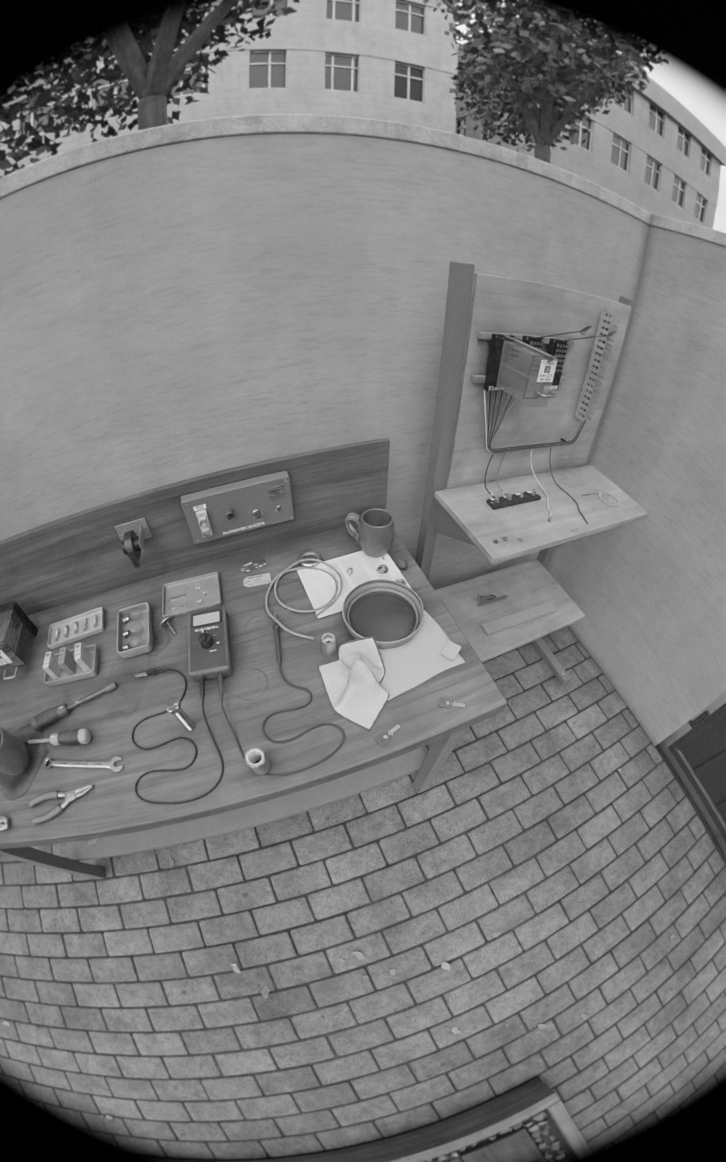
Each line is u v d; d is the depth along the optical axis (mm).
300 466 940
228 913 1037
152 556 947
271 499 940
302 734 720
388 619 902
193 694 770
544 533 976
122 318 624
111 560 901
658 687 1382
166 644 850
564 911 1017
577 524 1009
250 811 1147
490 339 784
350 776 1244
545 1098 418
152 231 519
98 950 841
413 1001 837
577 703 1601
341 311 800
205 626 840
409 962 938
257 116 398
